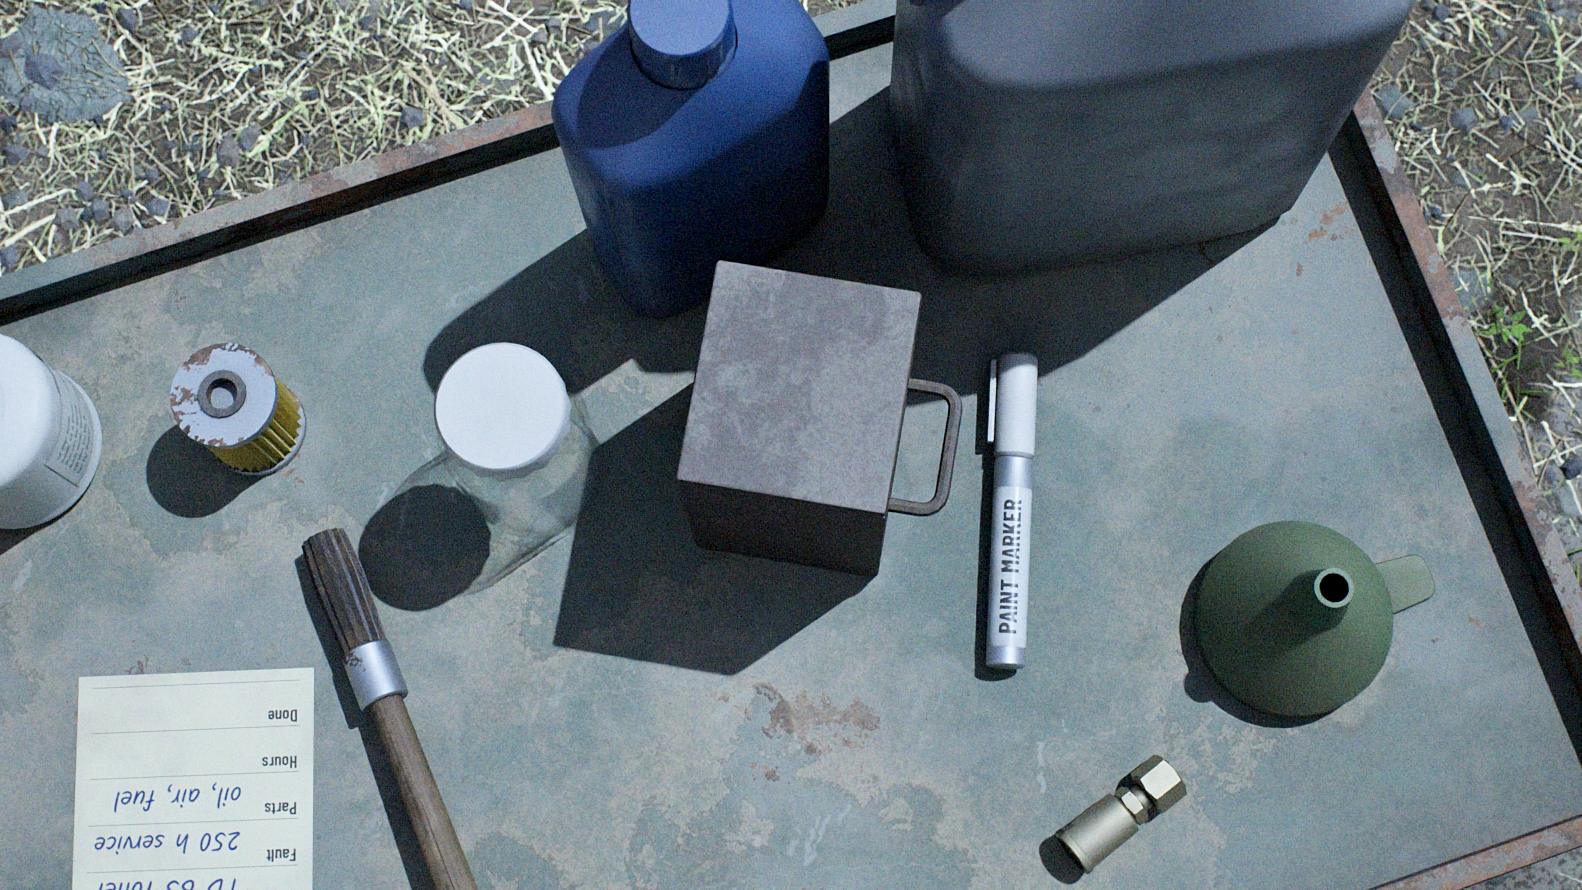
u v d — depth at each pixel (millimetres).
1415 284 990
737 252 959
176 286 1009
